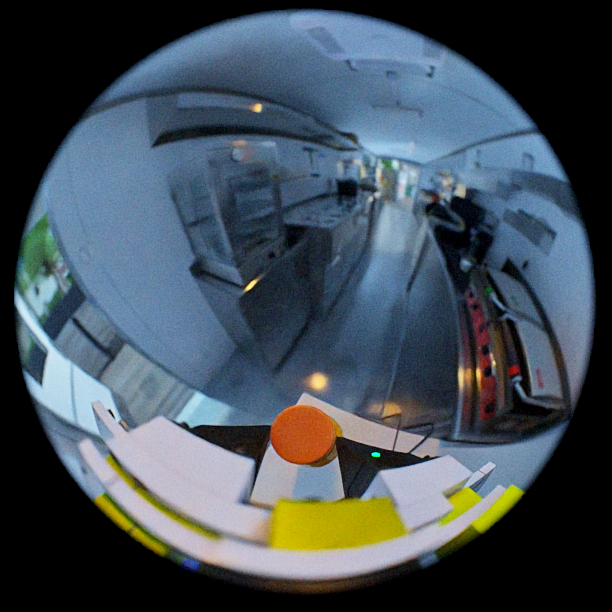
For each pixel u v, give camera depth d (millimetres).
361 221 1555
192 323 893
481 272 336
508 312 218
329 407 235
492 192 373
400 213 4650
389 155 3597
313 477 151
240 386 1177
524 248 285
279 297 971
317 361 1320
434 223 1009
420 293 1239
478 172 534
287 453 67
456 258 742
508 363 143
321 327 1567
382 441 181
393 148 2436
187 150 449
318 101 706
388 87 340
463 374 301
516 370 114
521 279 326
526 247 267
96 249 268
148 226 479
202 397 1080
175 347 800
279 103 660
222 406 1044
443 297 685
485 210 596
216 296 776
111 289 386
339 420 217
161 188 451
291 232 1059
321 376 1223
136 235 439
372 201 2227
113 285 393
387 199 5766
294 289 1110
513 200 289
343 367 1262
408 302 1638
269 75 296
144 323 586
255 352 1106
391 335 1430
